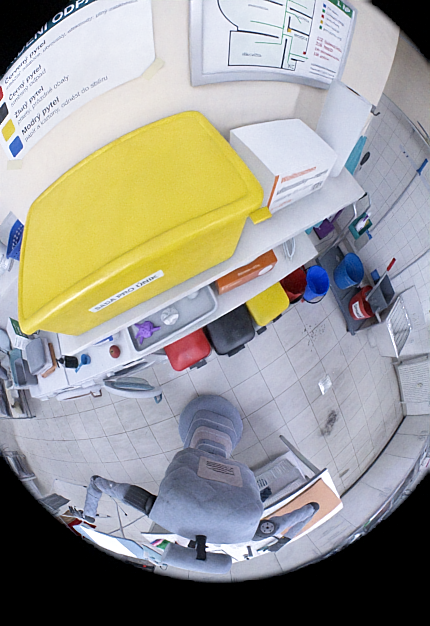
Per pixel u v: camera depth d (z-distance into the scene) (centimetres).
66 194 20.5
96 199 19.8
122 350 84.1
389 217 129.9
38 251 17.0
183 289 30.1
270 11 12.5
